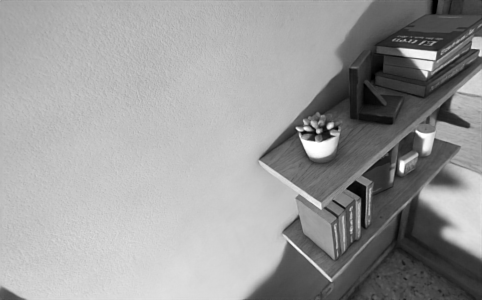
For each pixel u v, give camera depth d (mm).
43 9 325
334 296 1433
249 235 758
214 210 635
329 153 556
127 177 474
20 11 314
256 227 763
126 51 395
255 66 541
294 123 680
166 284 640
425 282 1518
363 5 657
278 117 637
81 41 359
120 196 480
